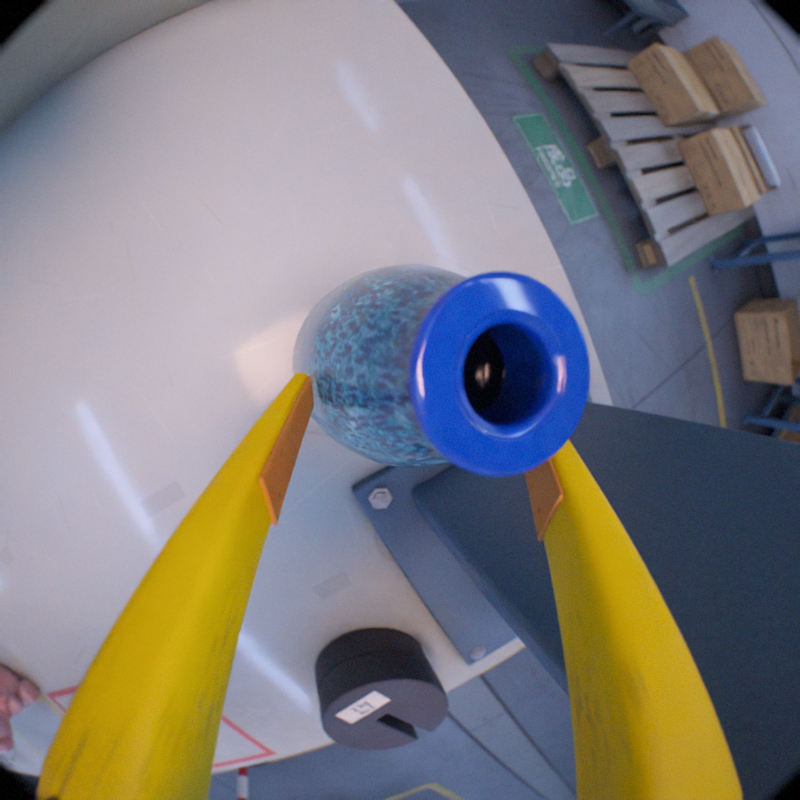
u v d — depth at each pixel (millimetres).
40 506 210
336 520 274
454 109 257
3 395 192
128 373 224
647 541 122
